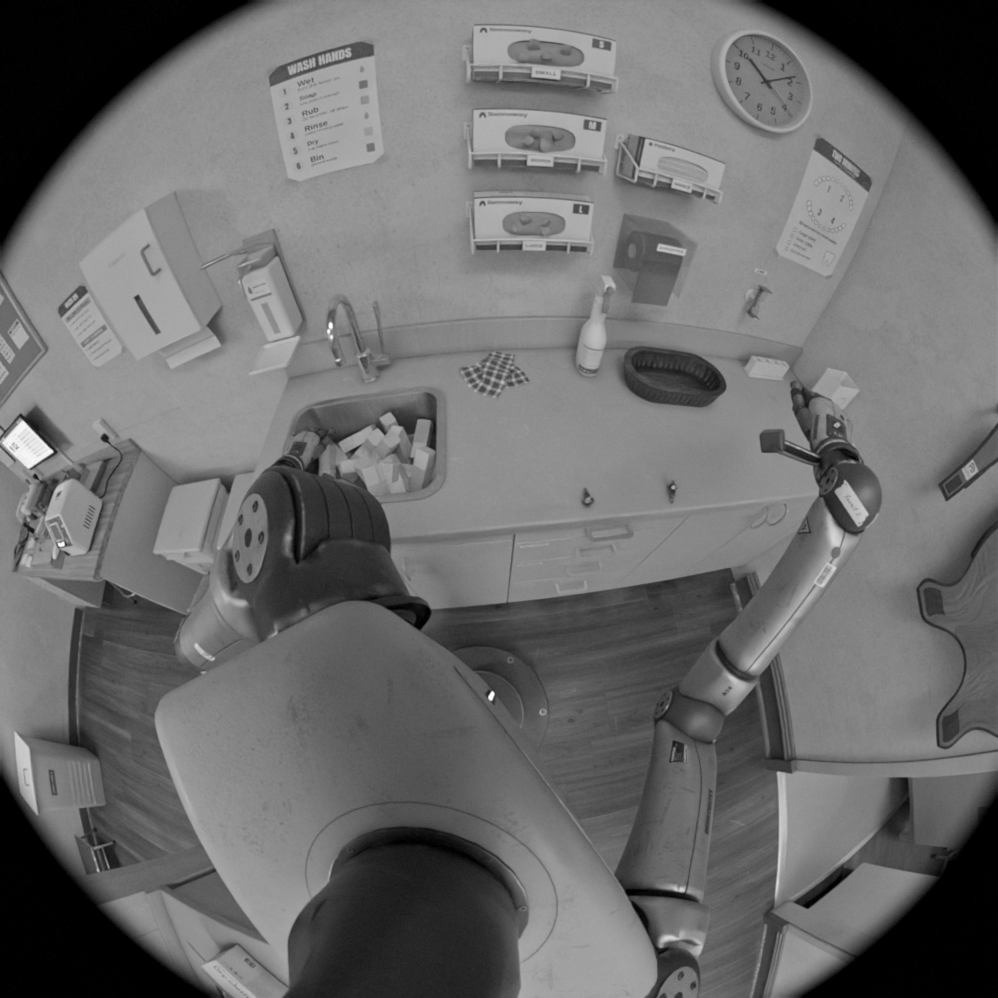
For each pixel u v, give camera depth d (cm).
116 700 98.7
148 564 95.9
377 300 73.6
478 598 123.1
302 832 8.5
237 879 6.3
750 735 113.2
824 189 37.9
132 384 68.4
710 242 62.6
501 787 10.3
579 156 41.4
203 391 82.7
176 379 74.8
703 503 68.6
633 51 21.6
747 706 120.1
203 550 97.2
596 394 83.1
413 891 5.5
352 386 83.7
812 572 25.2
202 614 25.8
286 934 5.1
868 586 72.2
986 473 26.6
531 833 9.3
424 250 64.1
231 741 9.9
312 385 84.5
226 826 7.7
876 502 20.3
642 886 15.4
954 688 29.4
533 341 89.4
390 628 13.5
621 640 137.6
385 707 11.5
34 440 51.0
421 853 7.8
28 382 37.2
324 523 20.0
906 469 56.2
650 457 74.0
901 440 56.7
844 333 69.5
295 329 67.9
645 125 38.0
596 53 21.0
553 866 8.5
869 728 58.9
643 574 123.2
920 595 45.6
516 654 134.8
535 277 73.7
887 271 42.7
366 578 19.1
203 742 9.6
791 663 106.6
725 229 58.4
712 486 70.8
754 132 32.1
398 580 21.8
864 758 56.0
